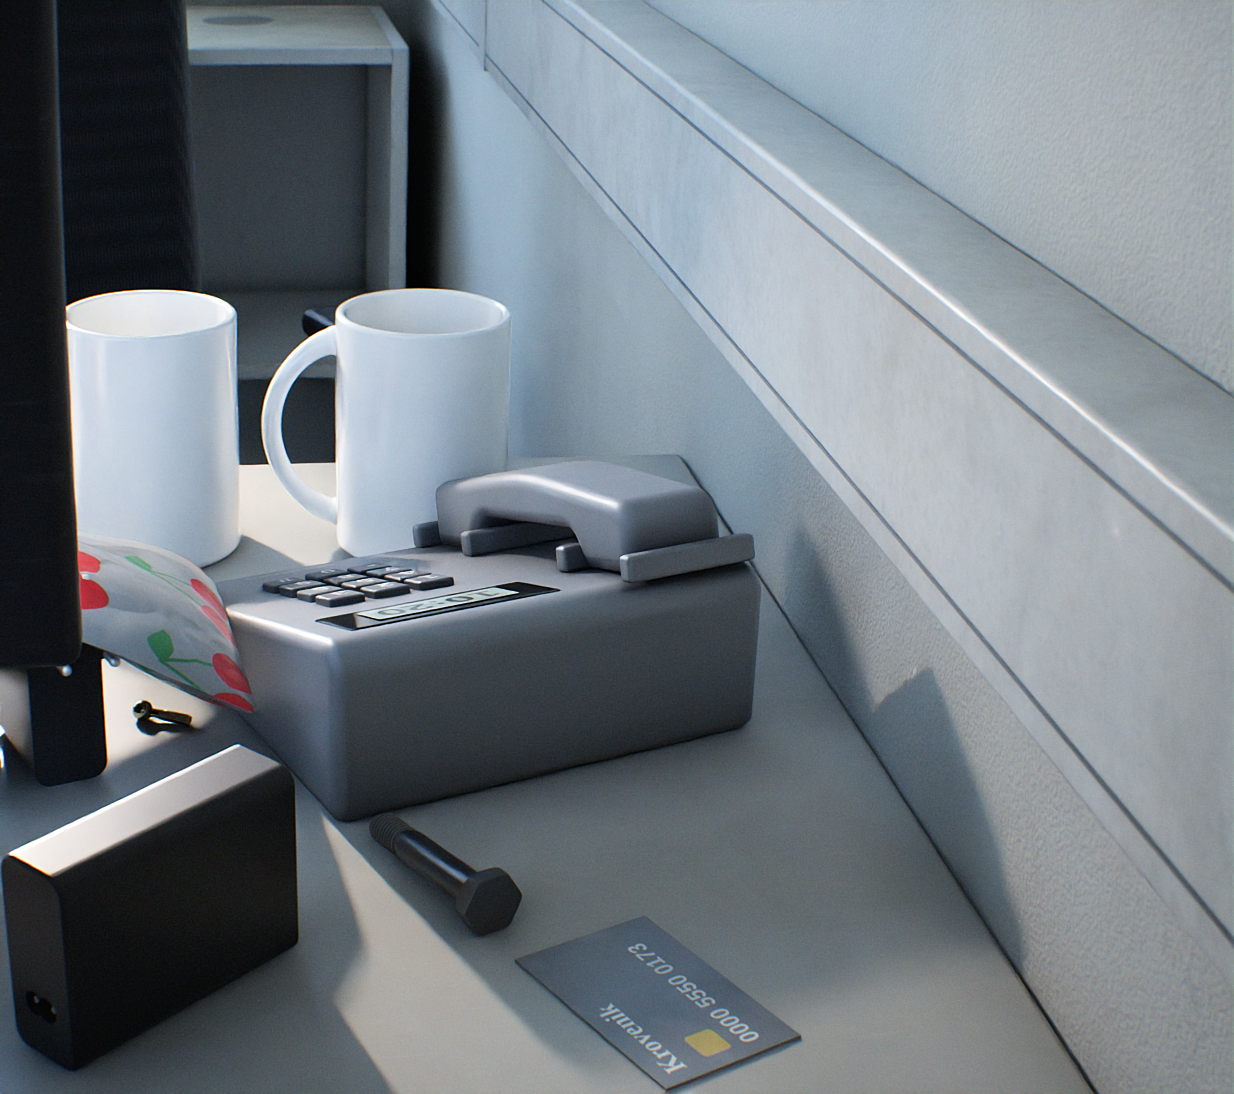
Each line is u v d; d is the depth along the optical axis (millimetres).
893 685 844
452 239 2225
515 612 801
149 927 641
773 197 816
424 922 726
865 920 738
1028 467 572
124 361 958
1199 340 573
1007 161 706
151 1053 647
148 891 637
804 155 826
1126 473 511
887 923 736
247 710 772
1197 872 477
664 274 1009
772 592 1020
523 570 886
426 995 685
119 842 630
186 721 855
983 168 728
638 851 778
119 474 979
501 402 1011
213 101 2529
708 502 852
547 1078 645
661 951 713
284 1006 675
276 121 2553
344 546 1032
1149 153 599
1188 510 478
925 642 805
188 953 659
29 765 804
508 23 1473
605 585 827
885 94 829
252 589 912
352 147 2582
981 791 749
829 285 748
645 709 841
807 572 960
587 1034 668
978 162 733
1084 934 661
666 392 1236
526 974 699
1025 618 578
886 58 826
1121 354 582
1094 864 653
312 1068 644
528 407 1749
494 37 1542
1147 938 615
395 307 1047
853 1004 689
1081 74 643
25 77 581
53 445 623
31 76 582
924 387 653
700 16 1124
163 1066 641
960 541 626
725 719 865
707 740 864
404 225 2302
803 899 750
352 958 703
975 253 685
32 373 613
